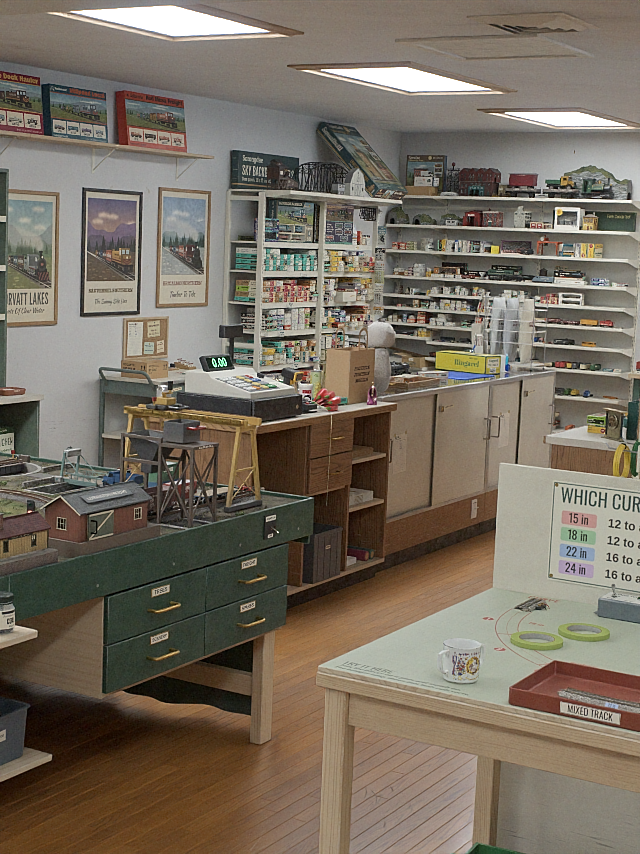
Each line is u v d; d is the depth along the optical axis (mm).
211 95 9414
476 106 9426
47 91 8191
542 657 3187
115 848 4128
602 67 7145
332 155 11037
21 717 4091
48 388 8531
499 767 3822
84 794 4513
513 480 3766
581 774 2802
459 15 5702
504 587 3807
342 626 6593
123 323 9063
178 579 4328
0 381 7850
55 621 4154
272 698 5525
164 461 4424
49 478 5111
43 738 4992
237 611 4624
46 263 8398
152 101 8968
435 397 8065
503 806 3867
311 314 10596
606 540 3649
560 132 11245
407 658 3137
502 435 8923
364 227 11573
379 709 3021
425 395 7906
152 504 4492
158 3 4617
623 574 3634
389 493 7705
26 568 3759
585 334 11289
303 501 4905
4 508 4617
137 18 6113
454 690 2926
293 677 5801
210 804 4474
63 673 4156
